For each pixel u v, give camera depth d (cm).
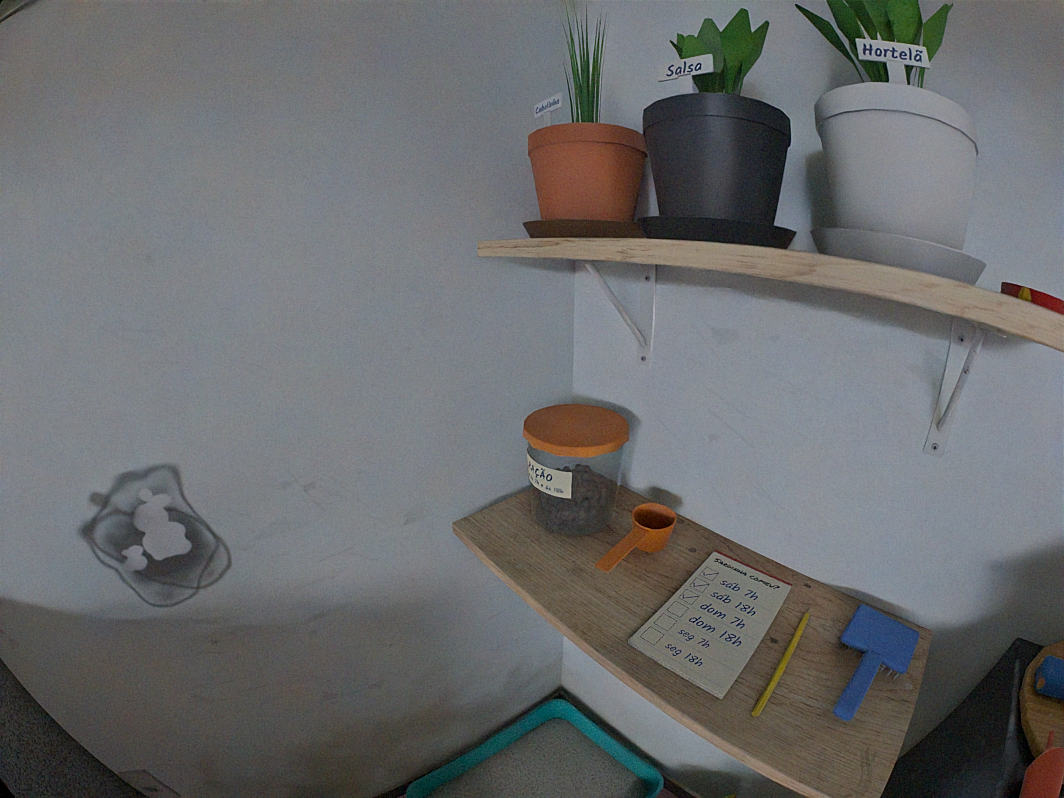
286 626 40.9
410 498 49.8
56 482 19.4
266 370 34.9
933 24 10.2
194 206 25.7
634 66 41.0
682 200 28.4
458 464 53.5
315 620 43.7
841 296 31.8
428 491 51.4
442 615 58.3
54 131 11.4
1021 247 16.3
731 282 40.7
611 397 58.2
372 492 46.0
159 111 19.6
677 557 44.7
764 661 29.3
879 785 13.5
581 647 34.6
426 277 44.0
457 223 44.5
